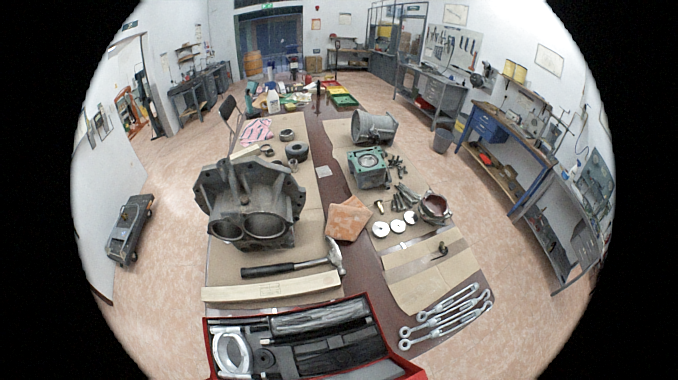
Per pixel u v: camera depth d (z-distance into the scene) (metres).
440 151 2.318
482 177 2.068
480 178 2.049
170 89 2.097
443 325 0.387
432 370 0.691
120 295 0.577
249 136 0.995
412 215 0.668
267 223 0.526
